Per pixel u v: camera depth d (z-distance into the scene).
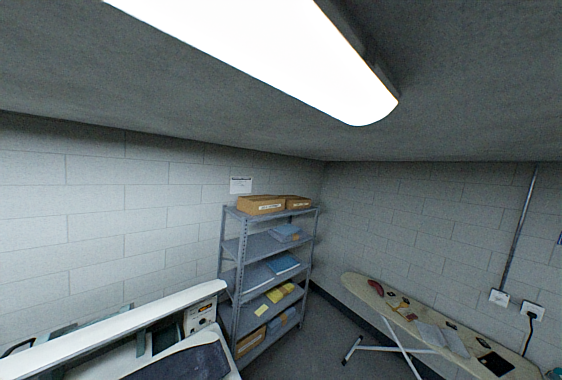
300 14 0.117
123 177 0.907
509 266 1.020
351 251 1.836
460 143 0.669
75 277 0.851
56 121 0.733
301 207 1.467
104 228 0.891
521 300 0.999
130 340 1.056
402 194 1.479
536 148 0.663
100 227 0.880
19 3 0.178
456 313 1.207
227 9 0.103
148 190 0.988
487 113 0.370
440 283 1.275
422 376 1.341
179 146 1.054
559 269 0.909
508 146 0.663
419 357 1.363
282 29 0.120
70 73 0.322
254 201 1.132
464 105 0.339
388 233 1.558
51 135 0.731
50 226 0.771
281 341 1.538
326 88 0.186
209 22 0.109
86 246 0.858
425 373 1.332
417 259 1.387
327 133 0.658
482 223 1.122
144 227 1.005
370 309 1.668
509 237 1.037
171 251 1.125
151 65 0.276
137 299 1.043
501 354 0.937
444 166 1.272
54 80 0.357
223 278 1.329
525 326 0.987
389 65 0.234
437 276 1.289
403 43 0.195
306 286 1.616
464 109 0.358
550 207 0.933
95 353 0.953
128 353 0.894
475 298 1.138
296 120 0.518
